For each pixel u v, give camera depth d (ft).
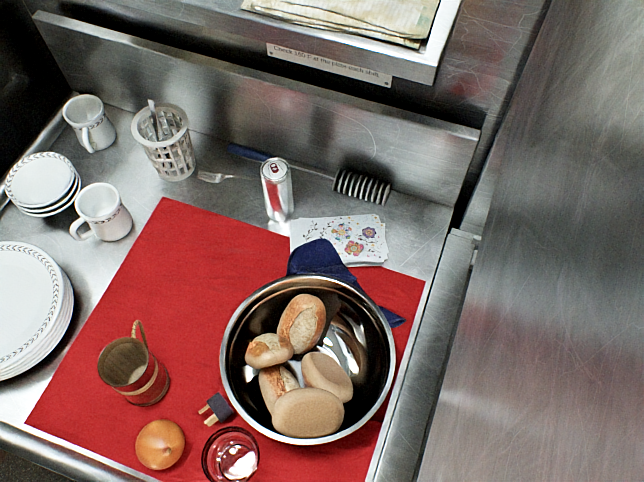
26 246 3.438
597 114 0.873
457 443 1.175
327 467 3.012
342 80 3.400
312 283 3.175
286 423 2.757
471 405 1.153
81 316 3.444
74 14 3.778
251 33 2.059
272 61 3.478
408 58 1.903
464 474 1.004
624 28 0.882
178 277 3.565
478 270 1.807
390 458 3.037
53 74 4.332
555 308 0.754
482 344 1.259
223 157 4.035
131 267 3.601
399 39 1.908
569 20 1.566
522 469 0.674
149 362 2.844
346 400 2.982
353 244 3.545
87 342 3.358
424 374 3.260
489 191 3.296
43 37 3.839
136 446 2.880
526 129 1.741
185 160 4.007
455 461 1.133
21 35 3.928
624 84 0.774
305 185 3.914
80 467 2.928
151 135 3.826
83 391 3.216
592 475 0.476
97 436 3.096
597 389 0.524
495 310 1.231
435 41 1.939
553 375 0.670
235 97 3.641
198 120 4.014
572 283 0.713
